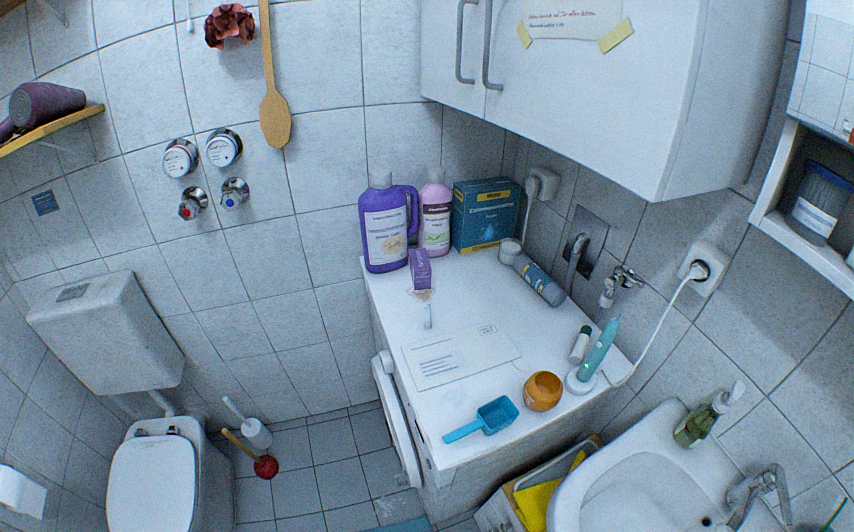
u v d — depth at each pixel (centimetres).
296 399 115.9
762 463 27.5
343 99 64.6
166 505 51.9
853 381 15.2
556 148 32.3
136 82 43.3
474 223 83.4
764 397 29.9
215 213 66.6
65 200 45.8
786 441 24.2
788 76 21.0
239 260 75.6
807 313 23.9
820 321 21.7
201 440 76.2
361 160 74.2
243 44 49.8
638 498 41.0
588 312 72.8
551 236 82.4
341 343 106.4
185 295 73.9
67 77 33.8
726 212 36.3
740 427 33.4
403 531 86.2
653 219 50.9
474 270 82.1
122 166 50.4
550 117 31.9
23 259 43.9
